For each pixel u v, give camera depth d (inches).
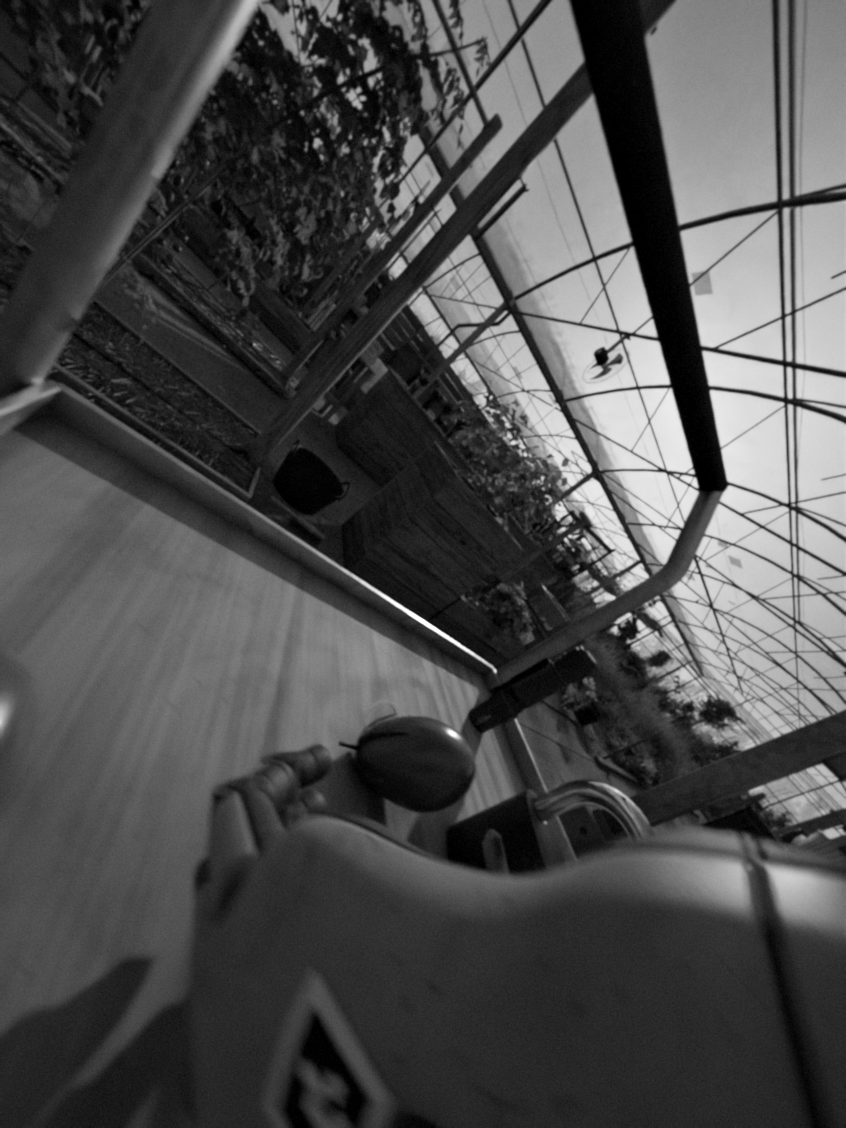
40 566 5.99
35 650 5.26
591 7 7.31
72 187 5.72
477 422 60.68
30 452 7.10
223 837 3.16
